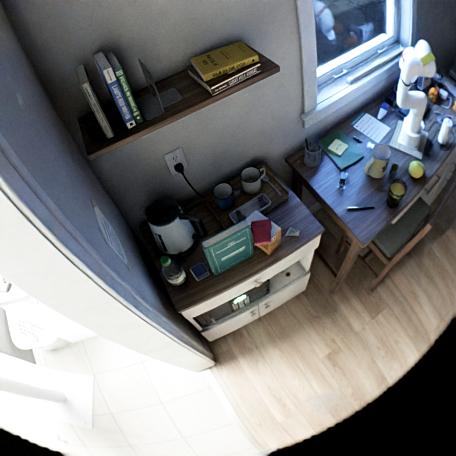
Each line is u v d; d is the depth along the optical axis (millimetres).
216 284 1054
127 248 1009
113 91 820
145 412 1187
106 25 888
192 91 947
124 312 595
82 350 1611
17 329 1586
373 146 1299
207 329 1306
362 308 1332
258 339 1443
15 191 358
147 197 1306
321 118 1435
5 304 1064
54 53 875
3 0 738
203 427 1027
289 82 1254
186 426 1056
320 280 1597
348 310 1367
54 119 870
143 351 806
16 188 373
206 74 901
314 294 1543
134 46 953
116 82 811
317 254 1574
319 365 1161
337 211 1164
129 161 1175
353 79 1413
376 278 1306
